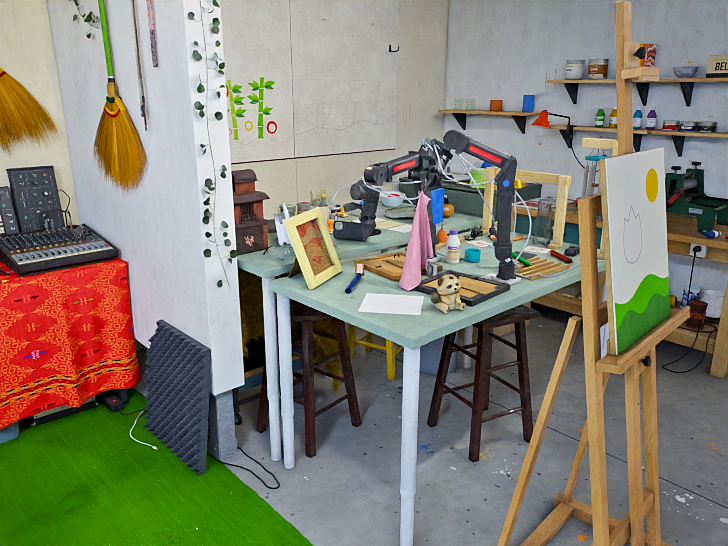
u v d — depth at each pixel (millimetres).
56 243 2841
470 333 3377
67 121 3069
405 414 1898
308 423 2587
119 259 2882
